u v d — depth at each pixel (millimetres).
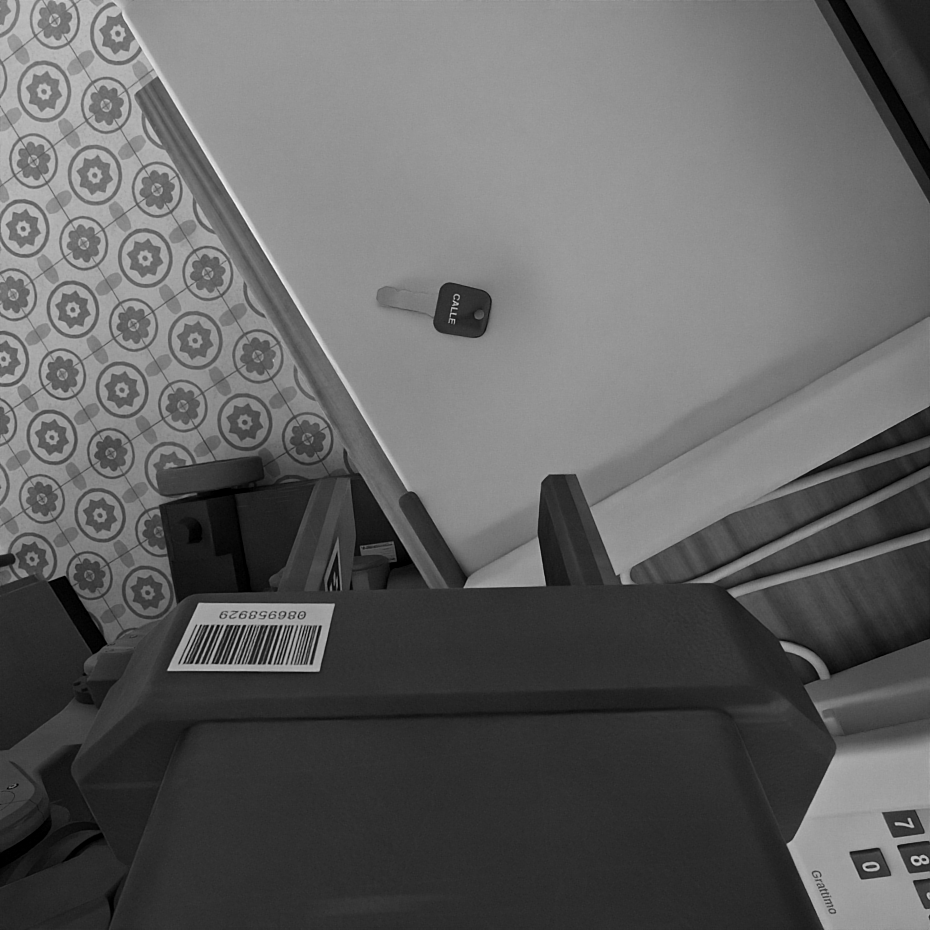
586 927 75
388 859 81
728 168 293
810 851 464
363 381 322
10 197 1463
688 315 301
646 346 304
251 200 319
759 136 290
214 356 1445
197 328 1443
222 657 104
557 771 91
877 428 265
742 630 110
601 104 296
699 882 79
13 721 1196
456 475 321
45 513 1531
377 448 499
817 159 288
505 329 311
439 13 300
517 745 94
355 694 98
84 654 1409
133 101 1408
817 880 466
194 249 1425
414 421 321
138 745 100
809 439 267
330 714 98
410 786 89
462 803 87
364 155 311
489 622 110
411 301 313
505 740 95
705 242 297
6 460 1529
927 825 434
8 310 1491
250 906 77
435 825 85
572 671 102
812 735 105
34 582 1416
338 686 100
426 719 98
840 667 475
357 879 80
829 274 292
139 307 1453
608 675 101
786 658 121
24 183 1456
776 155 290
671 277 300
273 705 98
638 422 308
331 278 318
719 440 292
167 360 1458
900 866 445
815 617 474
